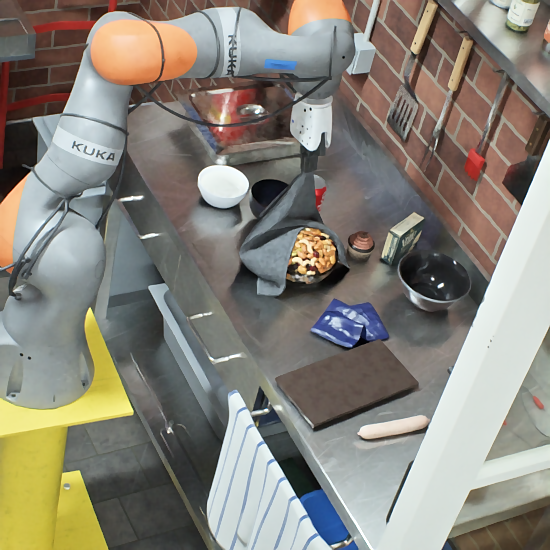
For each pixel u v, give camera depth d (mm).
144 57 2370
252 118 3229
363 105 3293
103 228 3435
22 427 2671
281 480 2548
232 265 2885
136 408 3471
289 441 3468
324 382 2650
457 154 2972
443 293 2939
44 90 4530
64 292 2518
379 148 3193
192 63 2434
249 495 2703
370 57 3202
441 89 2981
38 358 2651
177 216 2971
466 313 2921
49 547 3197
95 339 2894
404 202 3138
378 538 2408
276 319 2786
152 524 3426
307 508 3162
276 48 2472
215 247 2919
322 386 2641
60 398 2718
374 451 2564
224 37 2452
